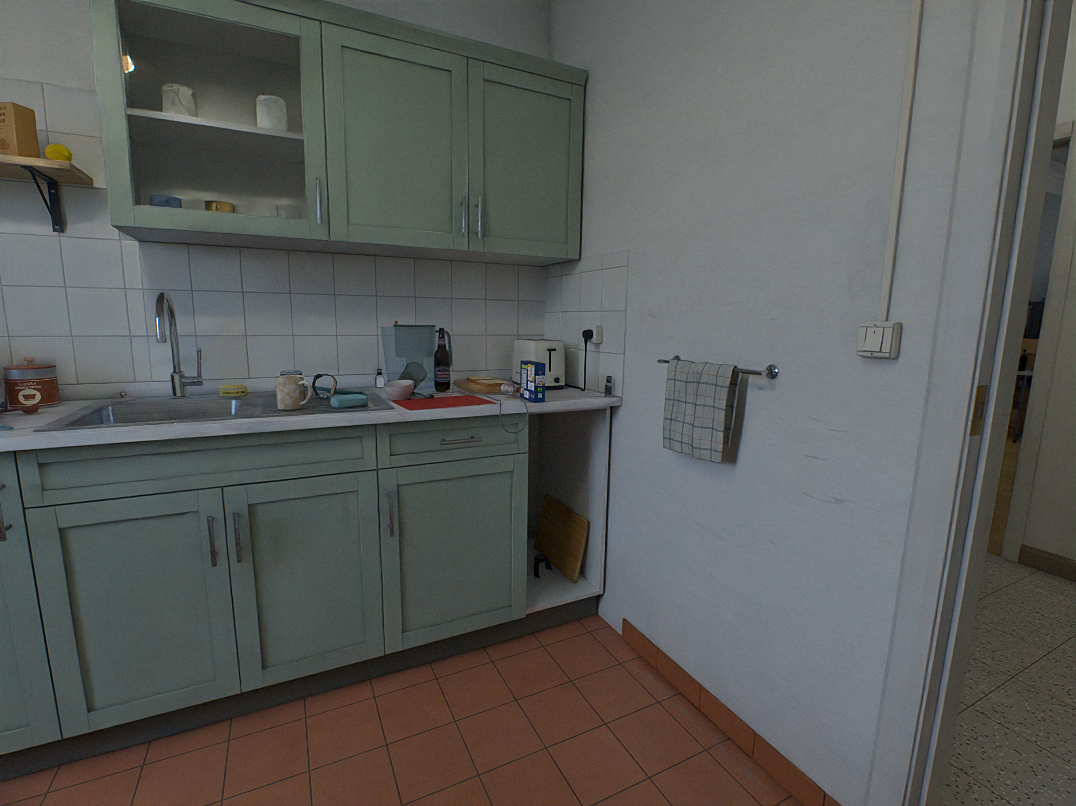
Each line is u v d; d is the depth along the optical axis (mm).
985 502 929
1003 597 2185
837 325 1092
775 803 1231
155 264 1638
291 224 1530
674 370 1464
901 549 1000
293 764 1324
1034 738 1425
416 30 1586
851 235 1053
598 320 1909
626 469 1814
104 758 1325
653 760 1354
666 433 1512
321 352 1903
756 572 1324
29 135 1369
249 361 1801
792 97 1152
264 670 1430
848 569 1100
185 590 1318
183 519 1293
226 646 1376
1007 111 804
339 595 1502
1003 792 1257
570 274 2076
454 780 1287
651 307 1640
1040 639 1886
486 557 1705
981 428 903
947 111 886
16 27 1412
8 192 1455
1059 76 847
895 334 969
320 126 1525
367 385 1980
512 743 1405
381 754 1361
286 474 1380
